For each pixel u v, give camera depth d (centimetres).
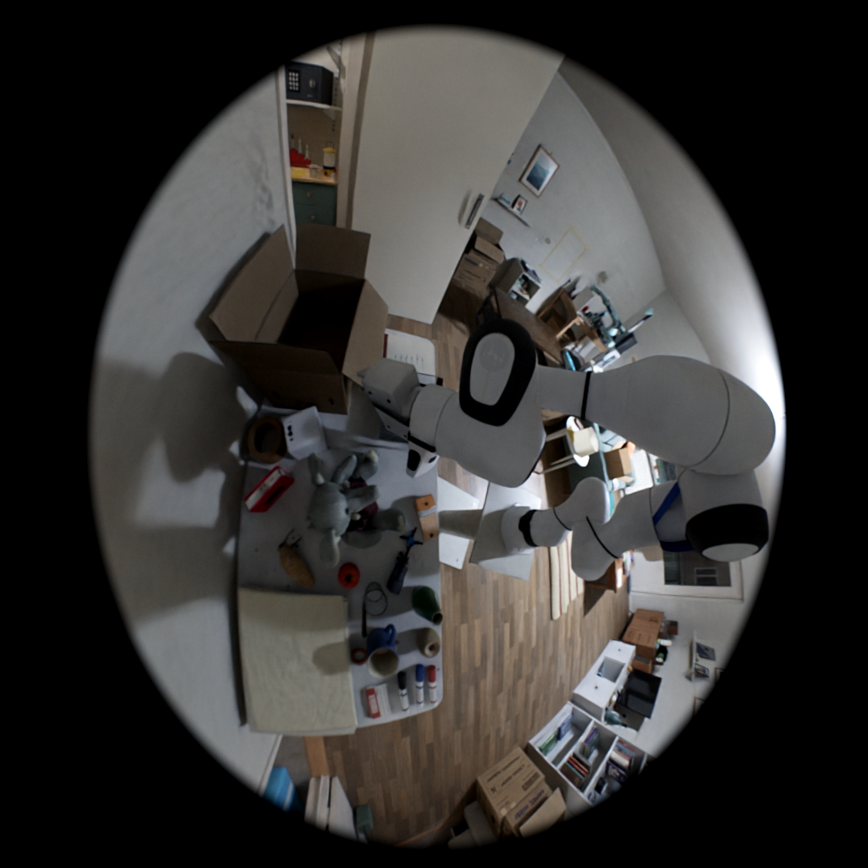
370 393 28.0
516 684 106.6
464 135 50.5
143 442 9.6
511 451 19.0
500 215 175.3
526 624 129.3
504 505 69.5
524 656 118.3
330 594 37.6
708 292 71.8
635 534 23.9
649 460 240.4
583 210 141.6
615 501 268.1
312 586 36.4
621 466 138.5
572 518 42.5
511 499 71.7
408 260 120.8
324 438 47.2
